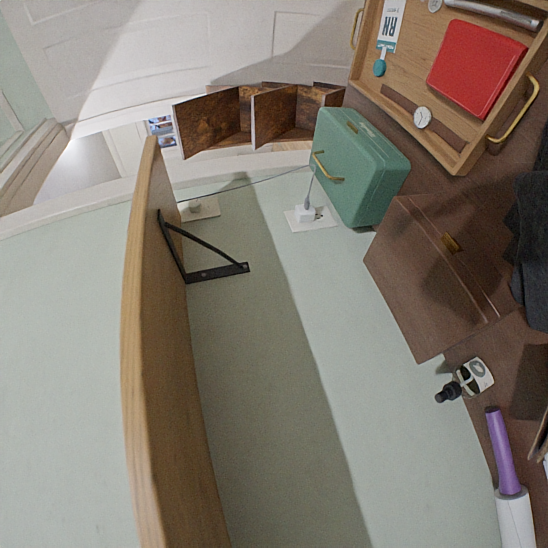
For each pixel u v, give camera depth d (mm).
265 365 374
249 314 420
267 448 308
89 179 2440
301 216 507
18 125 930
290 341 396
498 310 202
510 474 191
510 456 201
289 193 595
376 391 352
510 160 187
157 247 285
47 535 201
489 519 221
